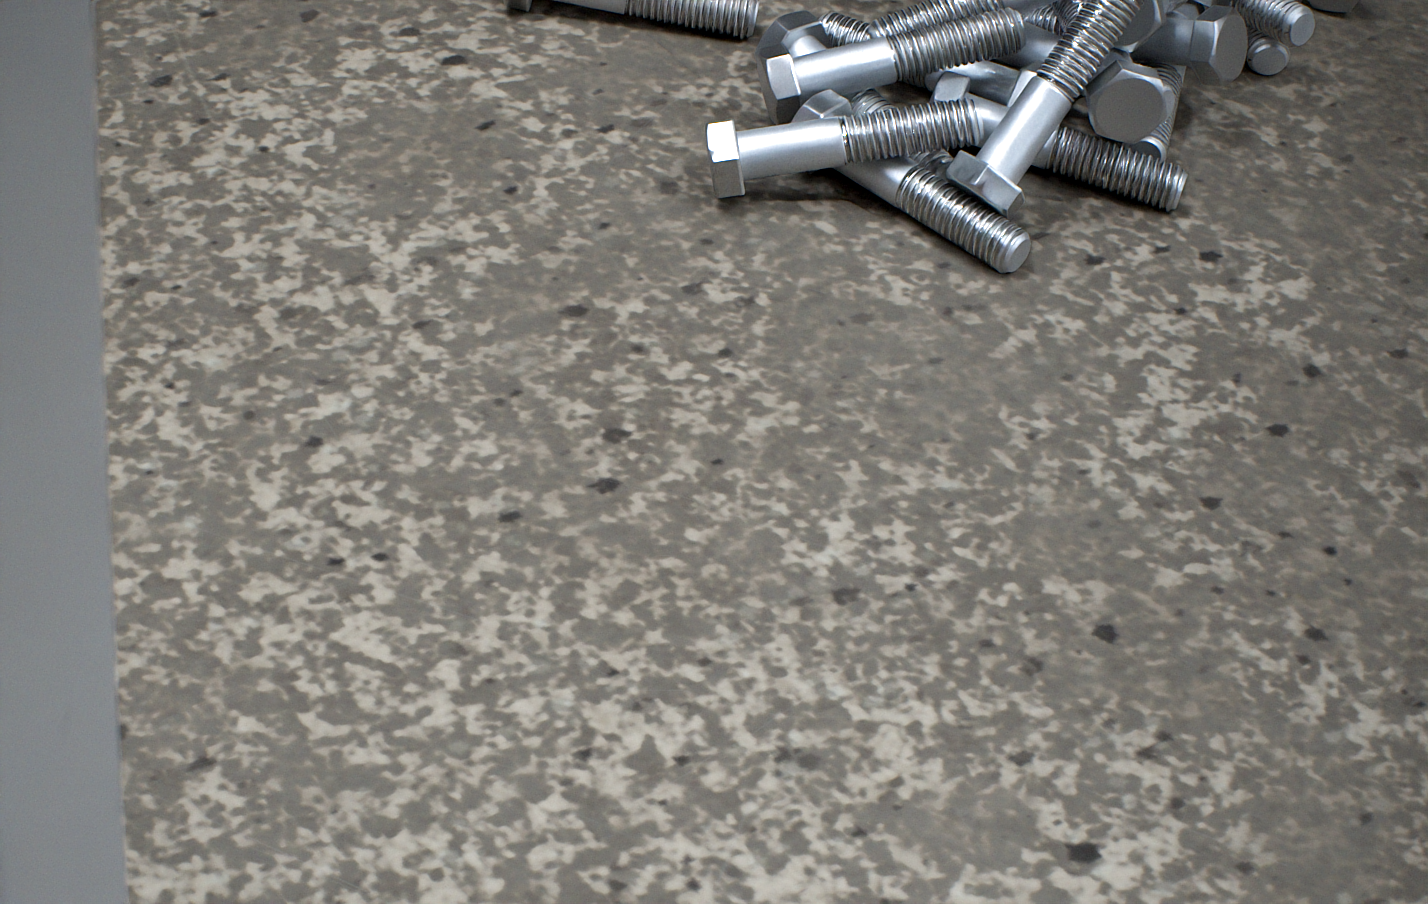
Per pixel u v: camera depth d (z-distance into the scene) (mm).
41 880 140
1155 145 782
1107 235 767
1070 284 749
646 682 633
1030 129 746
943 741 626
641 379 708
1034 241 762
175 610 639
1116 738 630
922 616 654
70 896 145
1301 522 687
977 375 719
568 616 646
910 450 696
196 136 770
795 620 650
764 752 620
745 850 599
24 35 113
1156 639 654
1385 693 646
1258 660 651
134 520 659
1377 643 658
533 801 605
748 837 602
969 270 750
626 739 620
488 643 638
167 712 616
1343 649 656
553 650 638
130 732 611
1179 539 679
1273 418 715
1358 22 859
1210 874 603
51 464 128
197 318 714
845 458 692
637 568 659
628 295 732
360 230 744
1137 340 734
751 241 752
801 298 736
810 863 598
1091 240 764
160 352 703
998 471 693
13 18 111
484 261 738
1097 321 739
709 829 603
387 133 777
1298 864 607
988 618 655
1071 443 702
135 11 813
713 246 750
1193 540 680
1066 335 733
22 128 115
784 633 647
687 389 706
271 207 749
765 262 746
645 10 817
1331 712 641
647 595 653
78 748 141
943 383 715
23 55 113
